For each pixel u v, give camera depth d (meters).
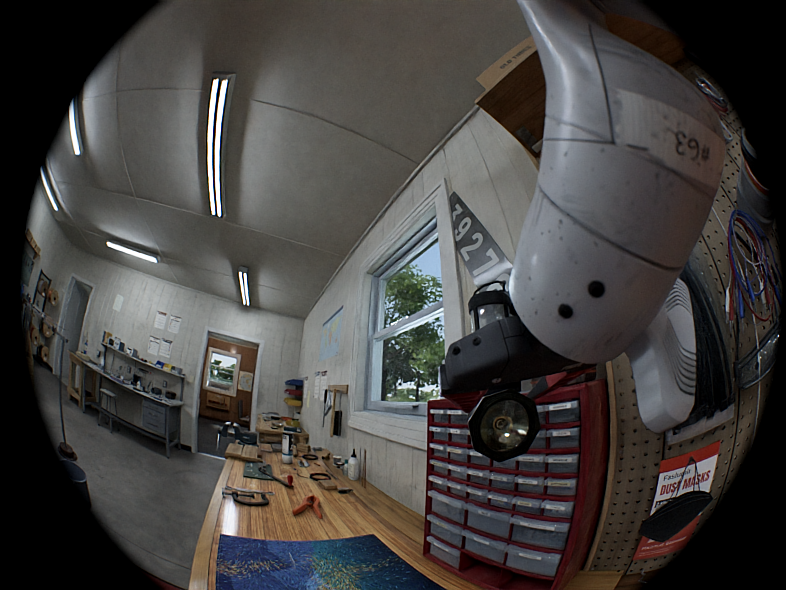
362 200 1.582
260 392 3.103
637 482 0.164
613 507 0.174
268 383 3.231
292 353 3.635
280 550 0.279
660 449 0.158
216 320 3.074
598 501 0.201
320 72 0.743
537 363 0.120
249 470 0.757
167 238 1.740
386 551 0.363
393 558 0.330
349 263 2.124
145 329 2.224
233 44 0.450
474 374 0.126
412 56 0.696
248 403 5.406
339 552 0.335
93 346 1.345
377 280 1.678
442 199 0.995
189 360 2.593
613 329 0.058
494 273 0.665
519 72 0.336
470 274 0.754
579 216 0.052
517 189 0.646
